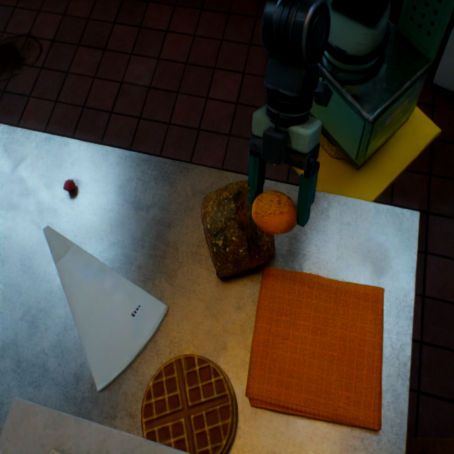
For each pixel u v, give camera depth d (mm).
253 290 970
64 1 2581
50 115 2305
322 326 917
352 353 895
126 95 2309
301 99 643
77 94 2337
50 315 987
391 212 1008
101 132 2241
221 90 2272
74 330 971
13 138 1162
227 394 862
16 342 972
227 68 2318
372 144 1121
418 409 1686
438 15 980
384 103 1030
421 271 1867
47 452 465
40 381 938
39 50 2465
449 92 2161
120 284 993
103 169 1108
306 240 1001
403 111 1133
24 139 1158
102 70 2380
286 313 935
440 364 1734
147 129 2225
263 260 949
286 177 2070
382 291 928
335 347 902
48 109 2318
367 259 974
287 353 903
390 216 1005
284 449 856
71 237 1049
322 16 598
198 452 830
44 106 2327
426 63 1060
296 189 1046
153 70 2352
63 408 915
